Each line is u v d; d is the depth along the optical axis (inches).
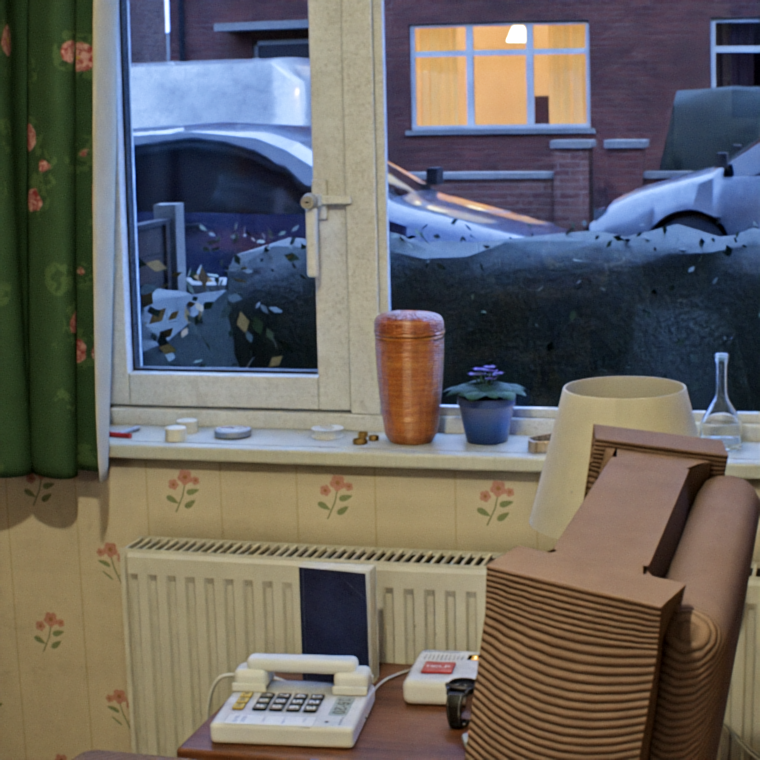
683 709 56.74
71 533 118.56
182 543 113.86
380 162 114.95
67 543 118.76
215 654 112.13
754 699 103.34
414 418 111.80
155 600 112.59
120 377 122.41
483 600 106.66
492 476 110.34
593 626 55.53
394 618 108.33
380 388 112.60
